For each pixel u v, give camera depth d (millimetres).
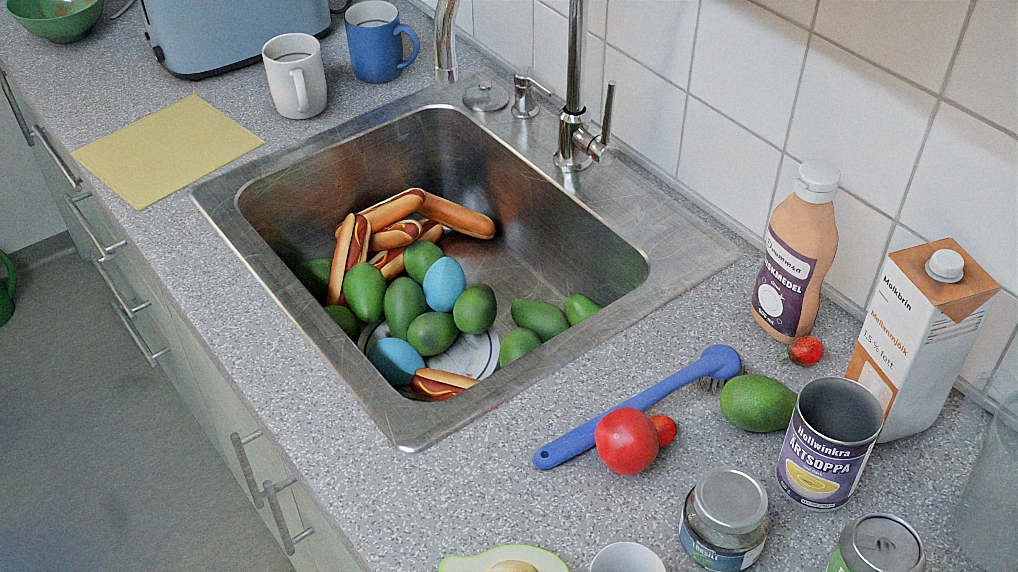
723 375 984
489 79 1429
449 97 1398
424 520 905
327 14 1507
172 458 2060
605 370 1031
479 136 1362
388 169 1402
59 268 2486
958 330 852
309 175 1321
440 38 1017
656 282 1121
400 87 1422
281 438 975
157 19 1377
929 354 864
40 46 1521
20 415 2149
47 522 1954
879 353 907
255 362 1047
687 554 868
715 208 1198
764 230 1151
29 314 2371
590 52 1274
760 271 1044
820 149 1021
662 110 1206
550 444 947
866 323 917
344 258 1306
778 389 940
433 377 1161
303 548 1491
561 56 1332
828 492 881
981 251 914
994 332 944
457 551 881
